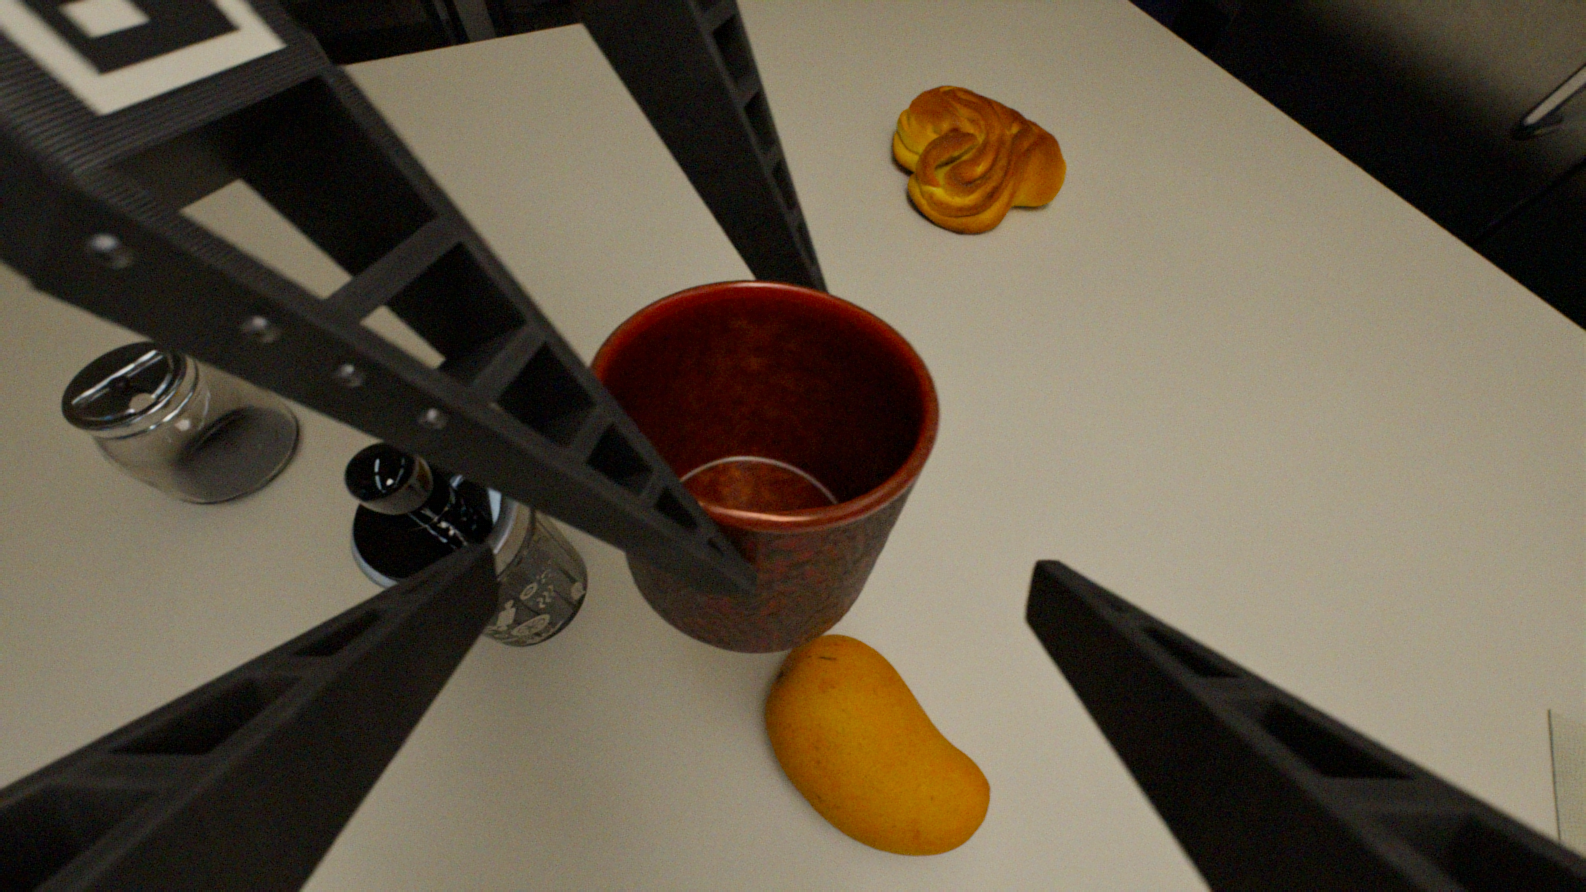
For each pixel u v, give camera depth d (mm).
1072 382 409
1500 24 509
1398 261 471
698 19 114
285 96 54
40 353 410
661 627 324
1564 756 297
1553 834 281
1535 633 328
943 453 380
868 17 649
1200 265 466
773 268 151
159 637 318
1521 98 510
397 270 60
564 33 625
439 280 72
